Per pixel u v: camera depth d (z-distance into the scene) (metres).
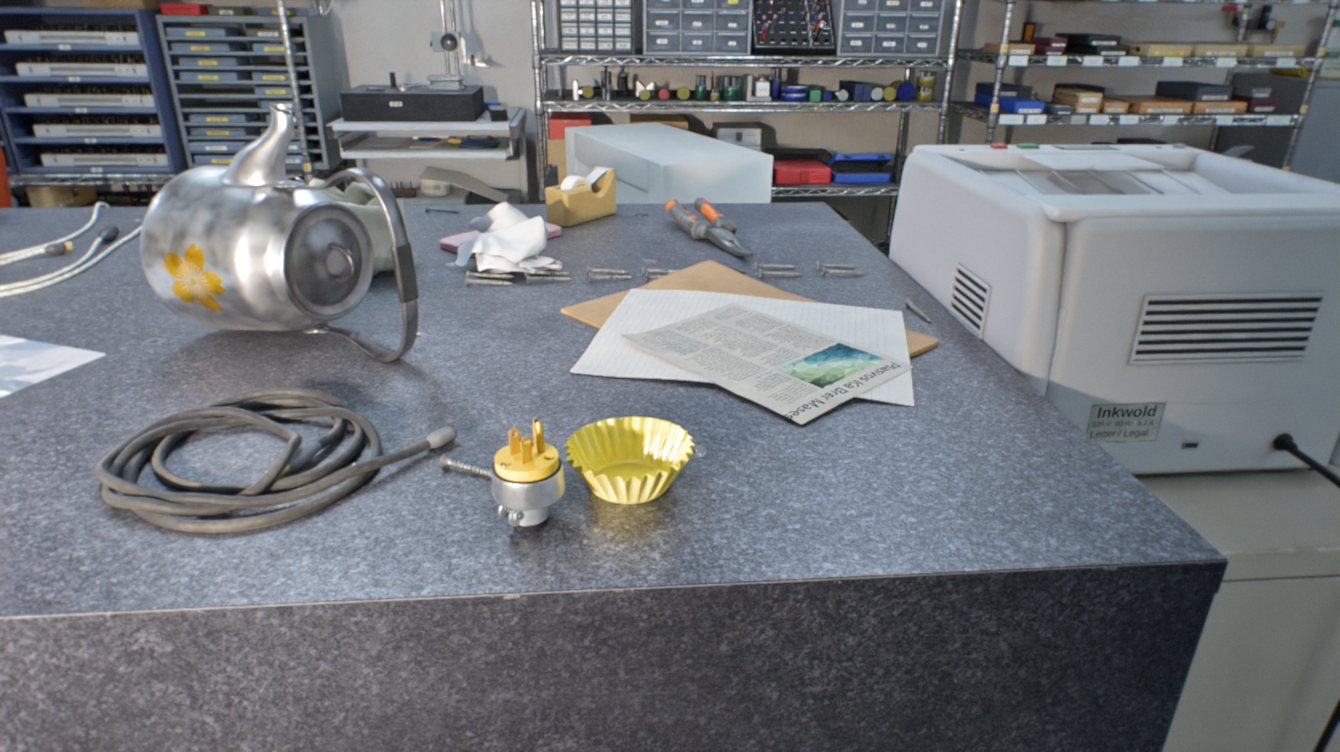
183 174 0.714
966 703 0.500
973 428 0.616
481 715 0.470
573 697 0.471
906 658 0.481
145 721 0.451
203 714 0.452
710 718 0.486
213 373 0.688
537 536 0.485
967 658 0.485
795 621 0.463
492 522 0.497
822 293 0.897
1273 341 0.732
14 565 0.454
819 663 0.477
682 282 0.897
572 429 0.606
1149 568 0.470
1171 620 0.488
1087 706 0.510
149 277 0.702
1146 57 2.971
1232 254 0.696
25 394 0.647
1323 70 3.529
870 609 0.464
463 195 3.303
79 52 3.109
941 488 0.539
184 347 0.737
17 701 0.438
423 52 3.437
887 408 0.644
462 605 0.439
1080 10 3.601
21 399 0.639
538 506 0.471
